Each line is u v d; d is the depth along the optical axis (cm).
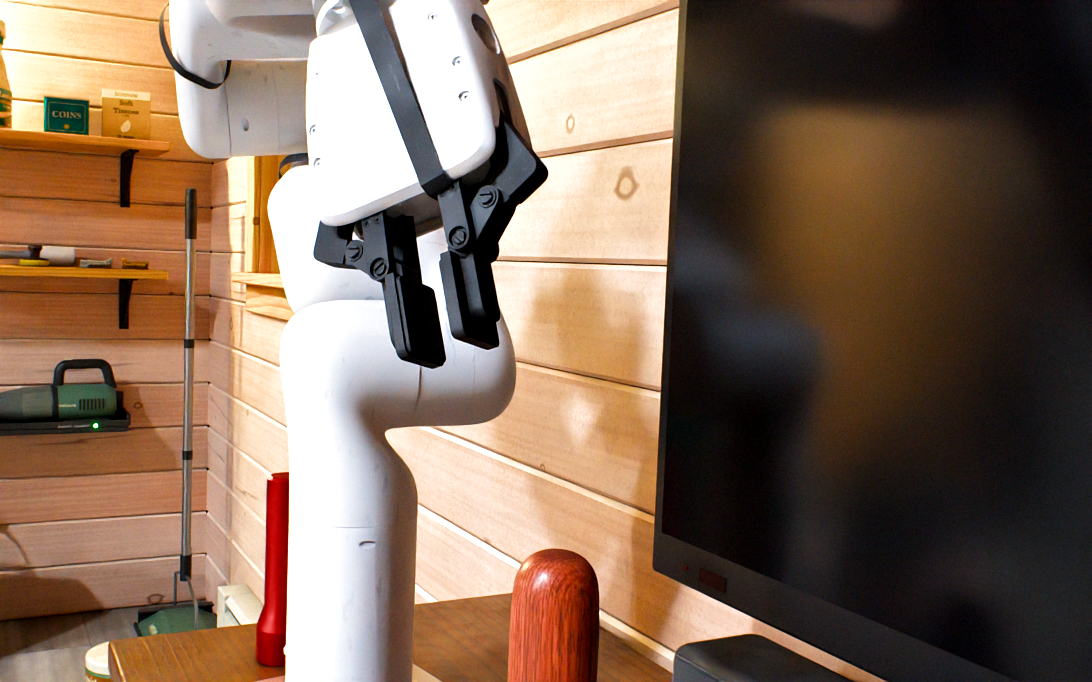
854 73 60.8
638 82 104.3
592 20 112.0
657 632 101.4
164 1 281.2
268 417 236.6
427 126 48.0
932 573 55.9
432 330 49.4
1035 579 50.5
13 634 267.1
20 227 270.1
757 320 68.3
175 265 288.0
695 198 74.2
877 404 59.3
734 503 70.4
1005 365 51.9
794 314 65.3
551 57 119.9
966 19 54.0
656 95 101.5
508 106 51.3
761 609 68.1
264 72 92.4
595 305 111.5
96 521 284.3
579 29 114.4
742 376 69.7
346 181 49.7
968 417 53.9
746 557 69.3
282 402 224.2
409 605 79.6
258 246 241.9
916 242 56.8
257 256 242.0
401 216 51.9
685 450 75.3
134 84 279.6
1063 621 49.2
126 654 94.7
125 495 287.1
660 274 100.9
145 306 285.4
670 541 76.9
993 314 52.5
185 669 91.8
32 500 276.7
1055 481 49.5
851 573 61.0
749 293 69.0
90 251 278.1
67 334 277.2
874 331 59.5
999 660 52.2
